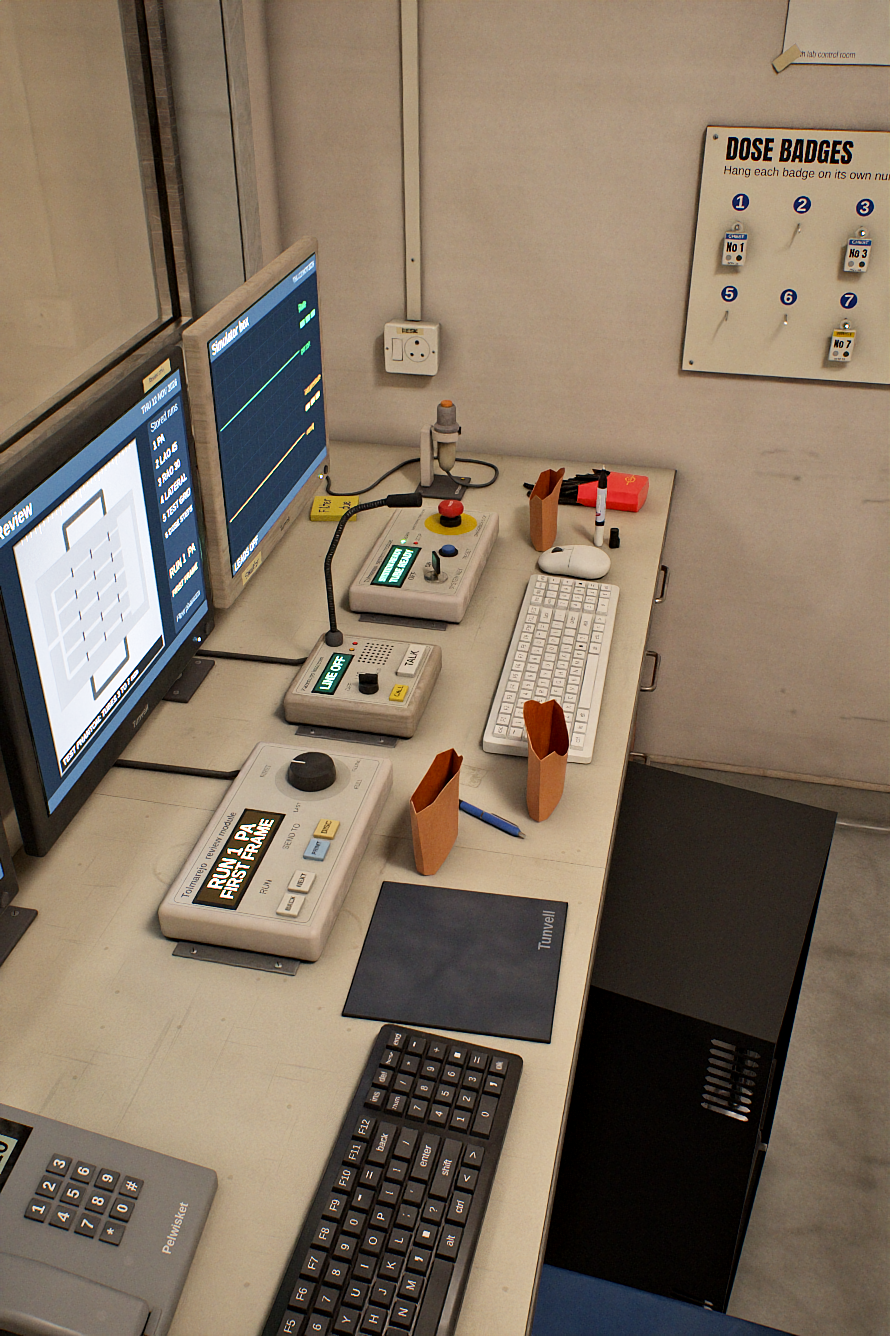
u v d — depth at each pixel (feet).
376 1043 3.785
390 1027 3.837
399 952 4.171
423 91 6.705
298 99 6.869
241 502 5.394
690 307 6.937
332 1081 3.748
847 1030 7.051
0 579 3.601
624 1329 4.004
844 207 6.501
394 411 7.708
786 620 7.863
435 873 4.509
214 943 4.182
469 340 7.366
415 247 7.110
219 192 6.565
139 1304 2.990
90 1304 2.948
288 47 6.740
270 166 6.991
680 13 6.251
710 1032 4.314
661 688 8.327
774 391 7.127
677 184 6.667
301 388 5.995
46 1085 3.741
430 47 6.584
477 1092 3.649
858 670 7.935
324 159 7.006
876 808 8.438
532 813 4.752
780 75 6.296
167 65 6.256
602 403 7.387
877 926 7.735
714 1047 4.342
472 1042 3.869
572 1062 3.807
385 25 6.577
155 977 4.099
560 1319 4.032
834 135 6.338
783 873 4.920
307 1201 3.414
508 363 7.386
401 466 7.540
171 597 4.789
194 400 4.915
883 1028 7.063
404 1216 3.296
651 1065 4.514
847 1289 5.783
